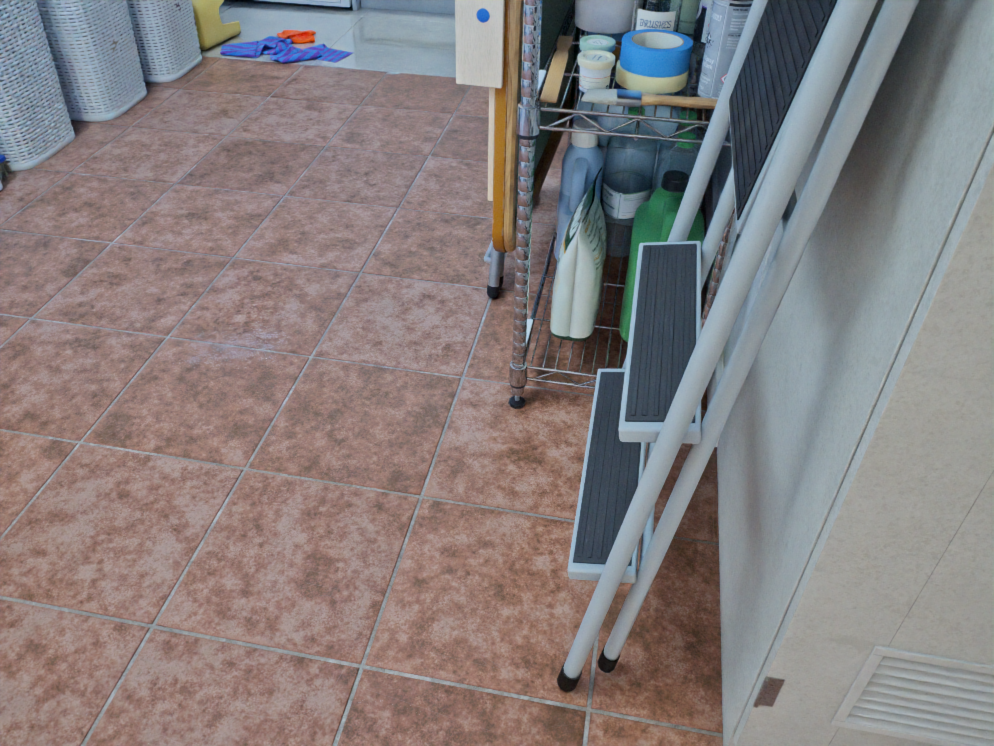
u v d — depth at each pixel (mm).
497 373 1656
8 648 1170
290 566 1286
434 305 1836
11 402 1571
